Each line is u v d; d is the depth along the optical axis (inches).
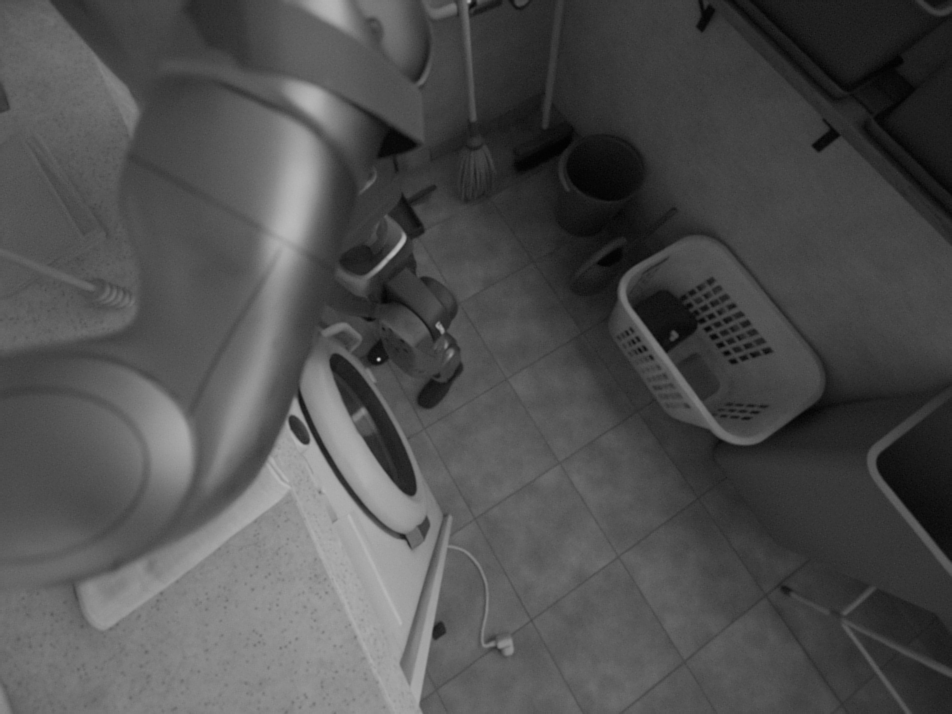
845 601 42.03
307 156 4.19
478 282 50.73
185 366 4.00
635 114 43.38
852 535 31.67
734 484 44.28
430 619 19.30
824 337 37.16
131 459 3.57
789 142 31.20
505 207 53.82
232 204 3.83
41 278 12.09
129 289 12.07
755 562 42.80
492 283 50.75
